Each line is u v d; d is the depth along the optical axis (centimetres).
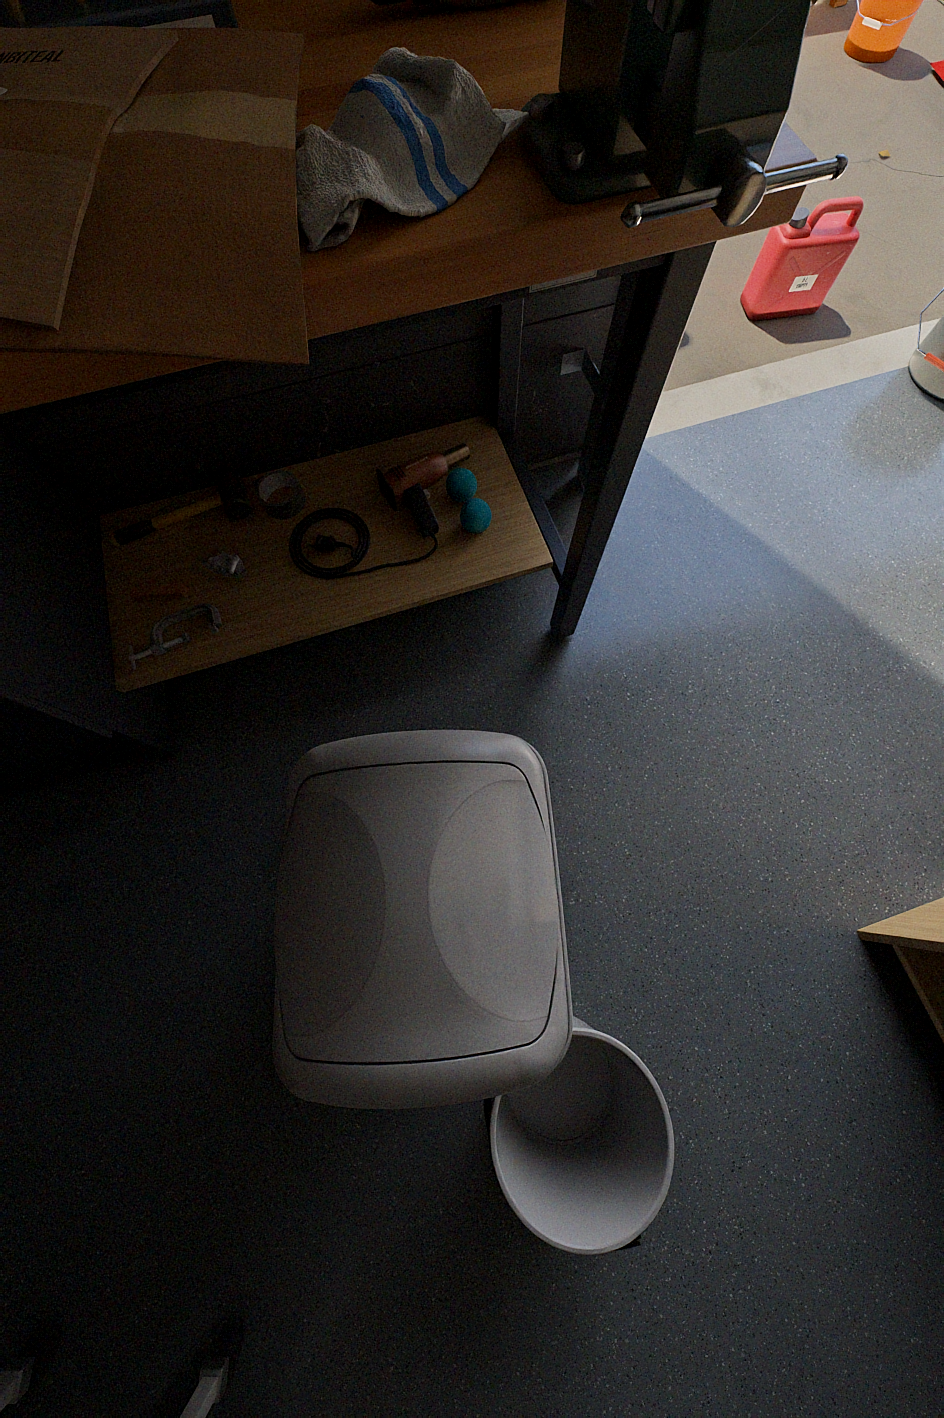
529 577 133.2
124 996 103.4
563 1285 88.2
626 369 61.3
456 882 47.5
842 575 132.0
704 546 135.4
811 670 123.7
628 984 102.7
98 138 35.0
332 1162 94.2
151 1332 87.0
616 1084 95.4
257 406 105.8
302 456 120.0
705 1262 88.8
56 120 35.3
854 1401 83.0
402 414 118.2
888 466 142.9
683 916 106.6
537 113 40.6
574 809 114.0
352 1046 44.3
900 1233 89.7
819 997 101.5
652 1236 90.1
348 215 36.6
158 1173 94.0
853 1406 82.8
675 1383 84.0
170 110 36.3
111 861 111.9
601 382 115.0
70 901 109.4
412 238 38.7
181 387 98.1
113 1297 88.5
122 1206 92.6
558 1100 96.3
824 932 105.2
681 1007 101.3
